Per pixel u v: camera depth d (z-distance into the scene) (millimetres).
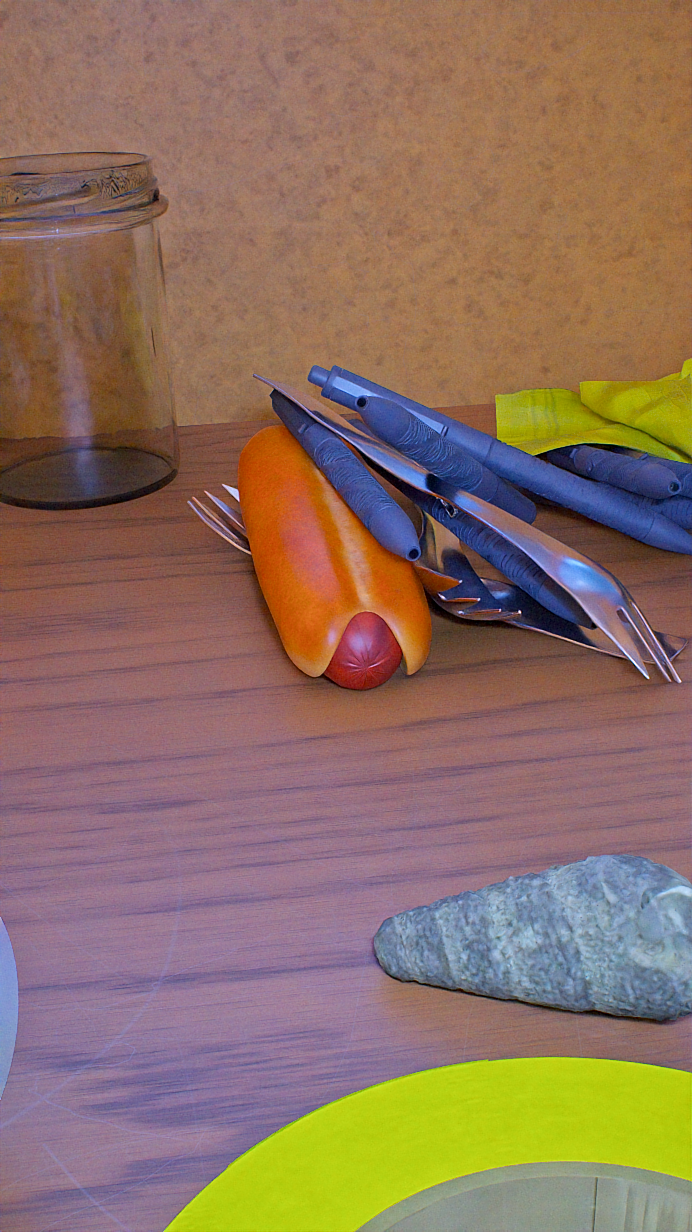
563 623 404
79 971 269
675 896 236
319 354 661
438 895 288
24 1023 255
